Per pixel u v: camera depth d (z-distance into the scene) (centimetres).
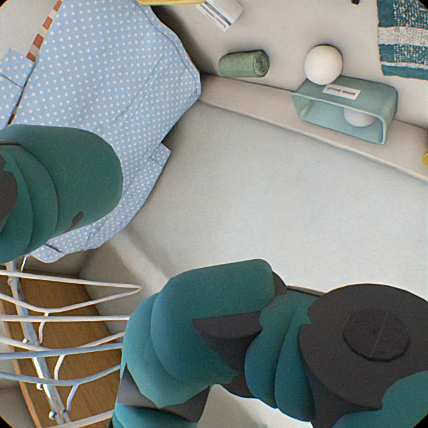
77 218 5.6
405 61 34.6
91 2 43.0
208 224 68.8
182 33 68.7
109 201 6.5
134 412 5.5
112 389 57.3
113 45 49.3
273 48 53.0
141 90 58.3
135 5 47.8
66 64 45.7
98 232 69.9
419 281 41.0
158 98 62.7
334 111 55.3
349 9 33.1
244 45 58.1
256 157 67.0
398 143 47.6
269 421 46.6
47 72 44.6
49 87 46.0
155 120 64.8
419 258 42.1
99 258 89.6
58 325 65.4
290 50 50.3
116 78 53.6
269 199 61.4
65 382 35.3
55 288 78.3
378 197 48.8
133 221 85.5
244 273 5.2
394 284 43.1
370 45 36.9
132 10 48.0
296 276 52.9
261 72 56.8
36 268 80.1
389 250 45.2
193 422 5.8
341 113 54.2
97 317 42.9
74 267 90.6
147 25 52.0
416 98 40.3
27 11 47.6
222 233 65.6
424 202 44.0
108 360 65.2
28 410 89.0
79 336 66.7
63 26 42.3
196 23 60.2
